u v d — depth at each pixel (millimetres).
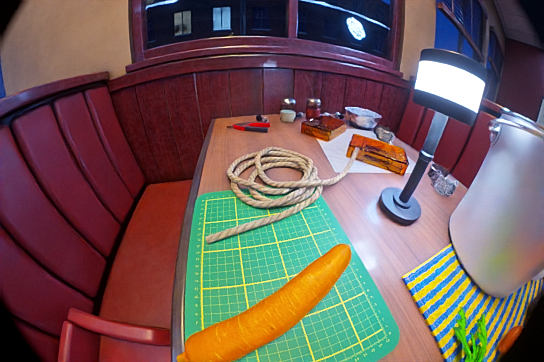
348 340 98
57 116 225
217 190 296
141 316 260
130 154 626
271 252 194
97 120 411
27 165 130
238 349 74
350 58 632
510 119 64
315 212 251
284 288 106
